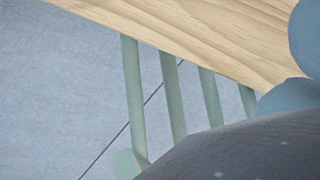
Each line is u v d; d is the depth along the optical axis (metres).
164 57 0.766
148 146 1.773
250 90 0.833
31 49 1.475
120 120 1.685
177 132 0.711
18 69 1.499
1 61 1.472
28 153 1.672
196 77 1.662
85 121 1.655
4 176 1.701
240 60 0.559
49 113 1.607
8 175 1.702
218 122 0.769
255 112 0.130
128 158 0.604
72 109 1.619
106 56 1.545
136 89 0.679
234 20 0.530
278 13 0.537
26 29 1.438
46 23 1.442
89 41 1.504
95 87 1.595
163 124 1.735
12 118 1.585
